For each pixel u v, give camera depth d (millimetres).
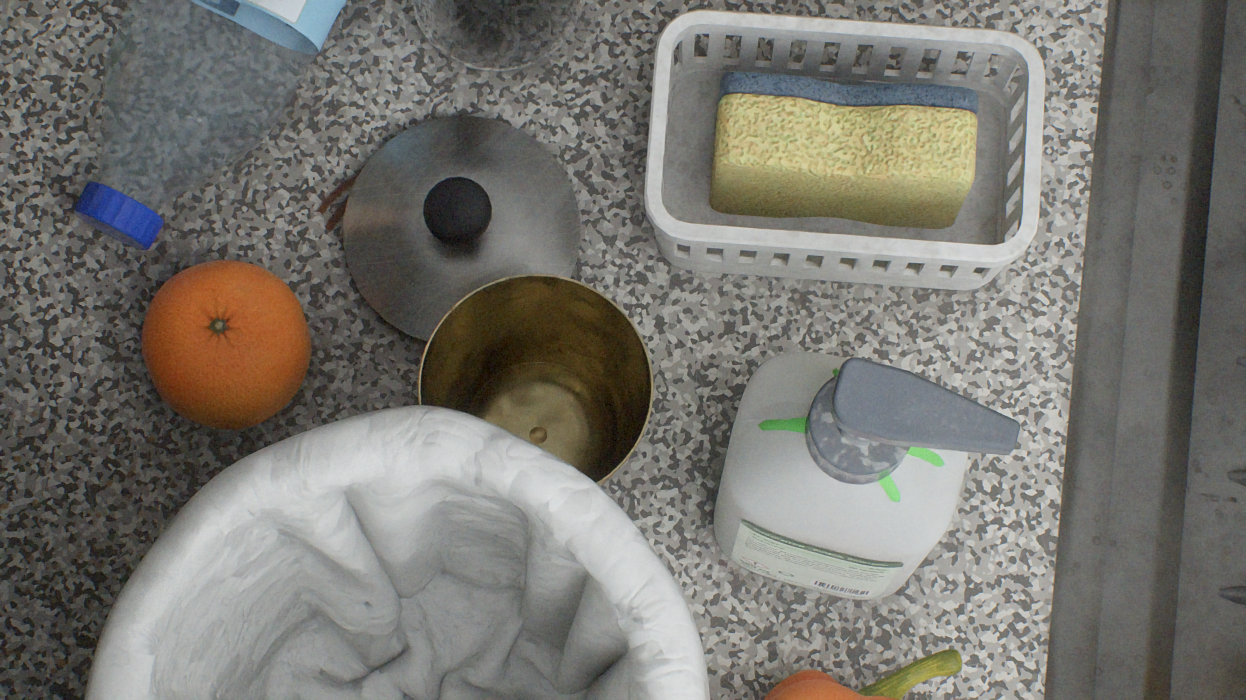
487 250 928
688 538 922
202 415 896
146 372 936
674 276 944
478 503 774
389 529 773
